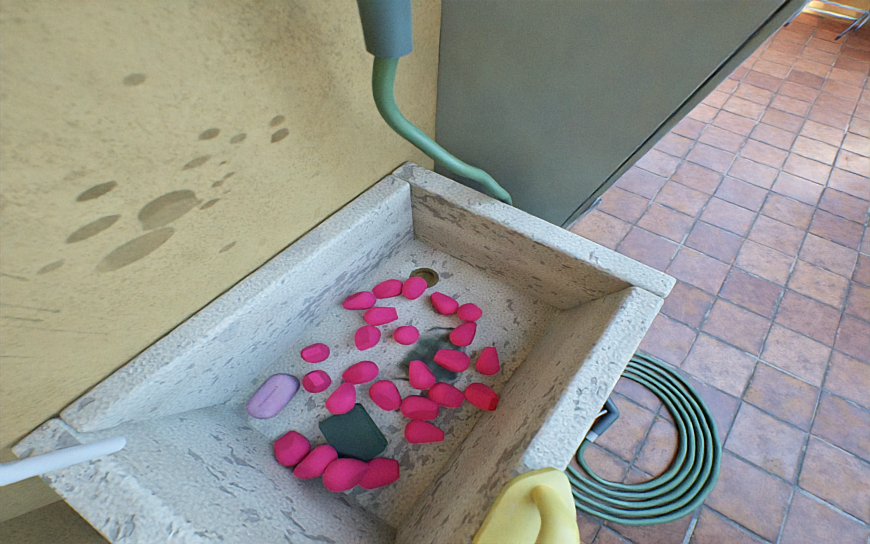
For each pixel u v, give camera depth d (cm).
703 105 158.8
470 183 52.7
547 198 46.0
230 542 25.6
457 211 43.2
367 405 47.5
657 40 23.6
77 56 14.6
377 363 50.5
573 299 49.2
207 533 25.3
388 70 20.4
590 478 80.9
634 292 36.0
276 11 19.5
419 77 34.4
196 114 20.1
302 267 36.3
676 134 147.4
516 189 47.9
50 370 25.0
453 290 57.2
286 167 28.9
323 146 30.7
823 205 129.5
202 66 18.5
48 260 19.5
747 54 21.8
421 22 29.1
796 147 146.3
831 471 83.9
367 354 51.1
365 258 49.1
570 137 34.9
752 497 80.4
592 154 35.4
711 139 146.5
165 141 19.8
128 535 24.2
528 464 27.5
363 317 54.1
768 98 164.0
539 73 30.4
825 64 182.6
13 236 17.4
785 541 76.4
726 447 85.6
